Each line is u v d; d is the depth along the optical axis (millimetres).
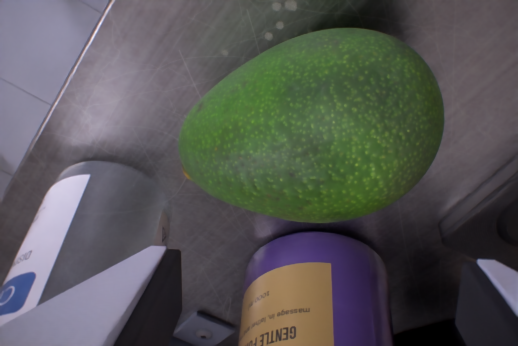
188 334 374
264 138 184
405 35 219
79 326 56
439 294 332
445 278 321
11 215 310
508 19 212
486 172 264
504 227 268
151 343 63
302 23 219
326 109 176
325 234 295
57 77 1335
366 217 291
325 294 268
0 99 1392
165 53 232
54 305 60
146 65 237
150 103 250
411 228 294
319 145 177
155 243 263
